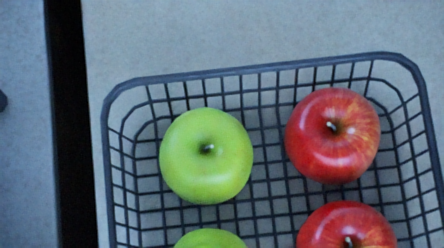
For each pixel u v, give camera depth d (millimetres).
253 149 680
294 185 673
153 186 674
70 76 884
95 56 702
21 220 670
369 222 599
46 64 702
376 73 694
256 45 702
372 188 668
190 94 692
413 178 644
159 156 632
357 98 621
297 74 642
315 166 619
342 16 707
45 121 689
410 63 624
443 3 708
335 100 620
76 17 975
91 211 927
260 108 683
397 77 693
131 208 648
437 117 684
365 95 681
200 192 616
